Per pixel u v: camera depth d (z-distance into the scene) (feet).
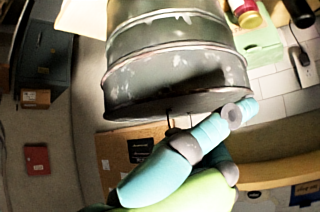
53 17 3.413
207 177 0.264
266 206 1.482
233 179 0.271
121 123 3.314
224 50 0.596
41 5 3.129
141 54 0.584
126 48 0.662
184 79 0.552
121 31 0.688
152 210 0.227
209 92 0.541
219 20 0.687
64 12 1.034
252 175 1.253
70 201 4.297
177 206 0.231
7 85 3.042
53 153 4.409
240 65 0.653
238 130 1.879
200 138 0.306
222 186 0.256
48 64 3.234
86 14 1.136
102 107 3.819
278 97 1.550
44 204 3.597
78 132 4.739
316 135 1.215
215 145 0.322
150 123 2.726
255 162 1.657
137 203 0.235
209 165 0.316
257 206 1.562
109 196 0.263
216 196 0.246
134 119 1.055
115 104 0.651
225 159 0.305
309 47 1.262
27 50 2.842
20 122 3.796
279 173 1.054
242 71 0.652
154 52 0.571
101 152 3.678
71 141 4.983
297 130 1.391
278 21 1.385
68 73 3.600
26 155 3.521
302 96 1.350
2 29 3.402
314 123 1.248
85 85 4.524
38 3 3.054
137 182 0.255
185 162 0.278
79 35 5.295
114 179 3.328
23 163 3.549
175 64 0.563
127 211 0.228
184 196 0.241
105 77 0.716
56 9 3.487
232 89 0.562
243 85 0.624
